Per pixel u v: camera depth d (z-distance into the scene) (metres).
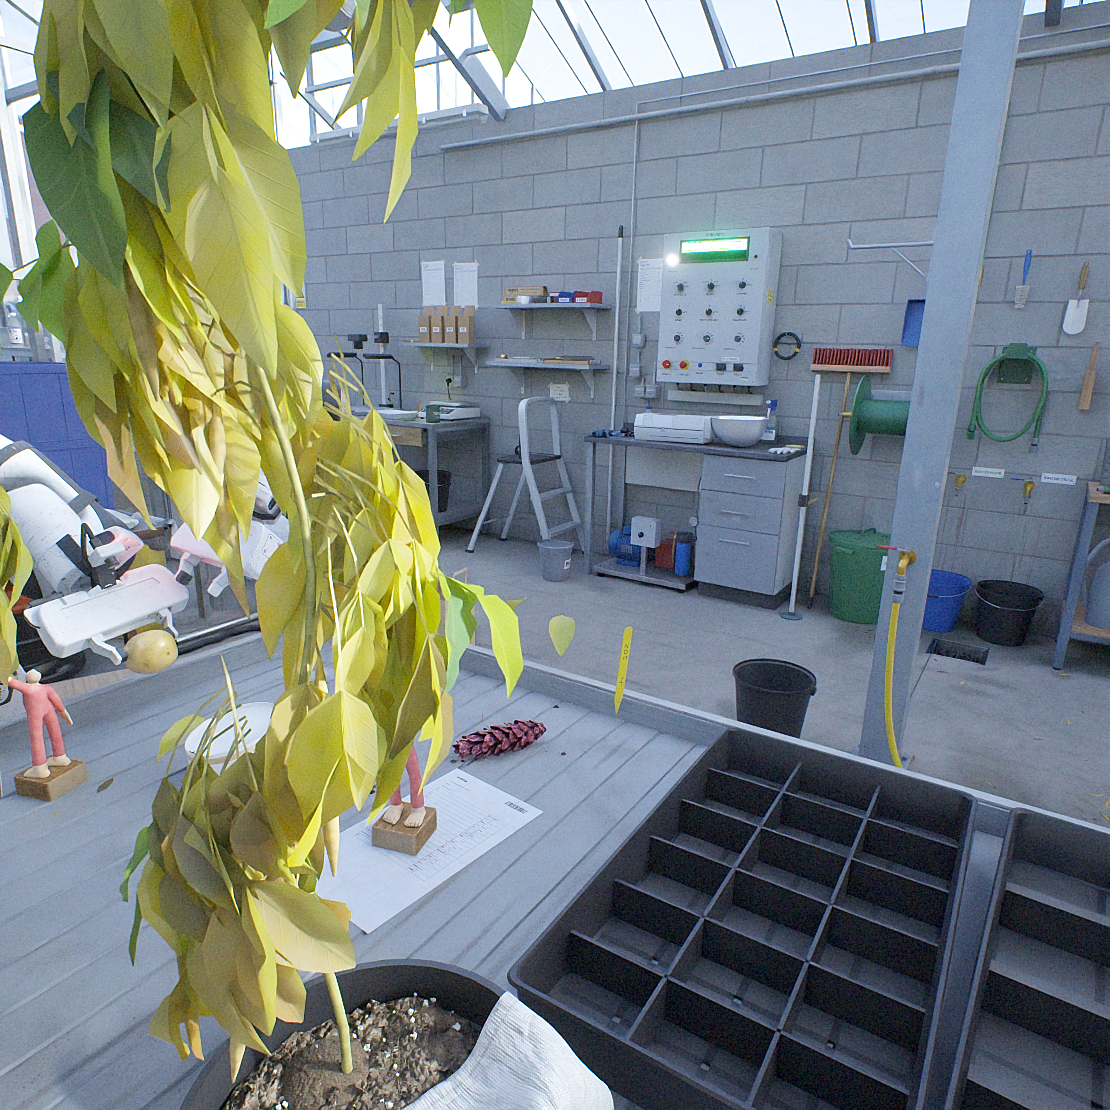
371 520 0.372
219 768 0.992
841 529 4.256
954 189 2.073
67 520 1.115
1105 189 3.309
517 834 0.963
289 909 0.364
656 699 1.241
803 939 0.796
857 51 3.701
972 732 2.831
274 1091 0.454
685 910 0.769
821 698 3.082
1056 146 3.367
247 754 0.336
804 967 0.701
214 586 1.111
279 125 3.507
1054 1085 0.642
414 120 0.297
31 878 0.866
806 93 3.845
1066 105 3.318
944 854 0.885
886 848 0.921
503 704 1.311
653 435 4.290
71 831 0.949
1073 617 3.330
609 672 3.284
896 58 3.620
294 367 0.395
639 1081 0.607
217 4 0.249
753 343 4.074
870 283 3.897
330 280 5.998
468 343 5.144
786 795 0.977
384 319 5.661
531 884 0.874
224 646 1.416
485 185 5.024
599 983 0.731
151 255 0.299
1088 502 3.207
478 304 5.269
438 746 0.365
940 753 2.677
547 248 4.875
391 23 0.301
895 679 2.454
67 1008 0.699
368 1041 0.489
